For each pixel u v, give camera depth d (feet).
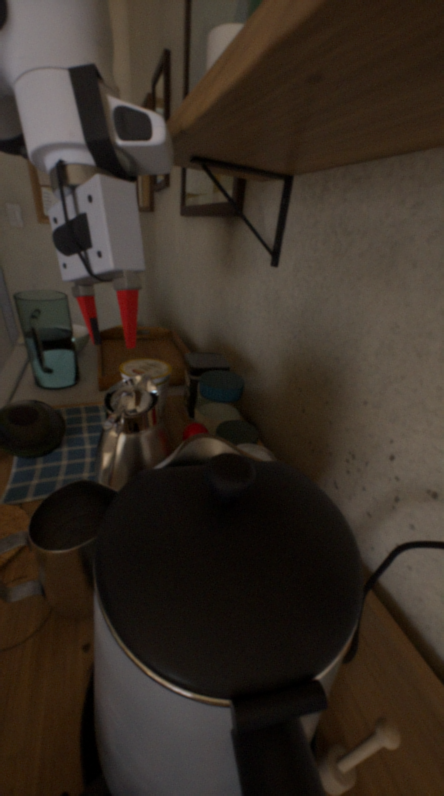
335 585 0.377
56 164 0.849
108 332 3.198
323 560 0.402
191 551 0.388
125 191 0.862
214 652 0.307
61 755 0.704
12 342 6.979
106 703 0.433
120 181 0.847
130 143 0.839
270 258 1.671
